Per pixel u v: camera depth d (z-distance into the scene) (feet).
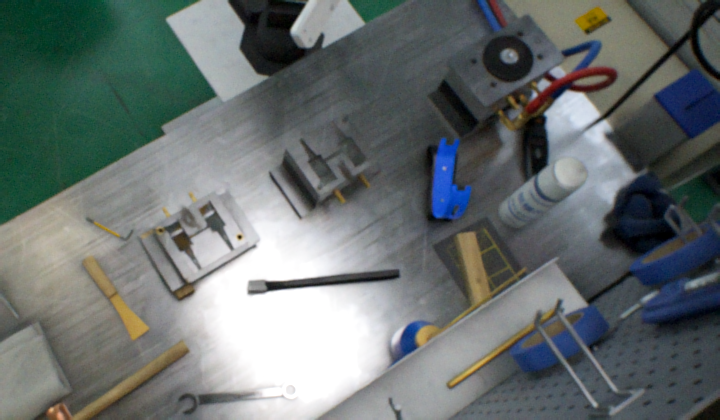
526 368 2.411
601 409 1.582
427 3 4.528
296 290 3.942
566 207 4.118
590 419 1.607
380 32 4.457
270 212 4.080
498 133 4.256
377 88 4.336
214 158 4.177
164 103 7.206
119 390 3.678
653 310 1.959
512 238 4.055
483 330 2.802
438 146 4.224
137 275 3.954
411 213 4.092
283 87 4.328
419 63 4.394
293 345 3.849
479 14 4.509
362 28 4.464
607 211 4.115
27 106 7.171
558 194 3.494
